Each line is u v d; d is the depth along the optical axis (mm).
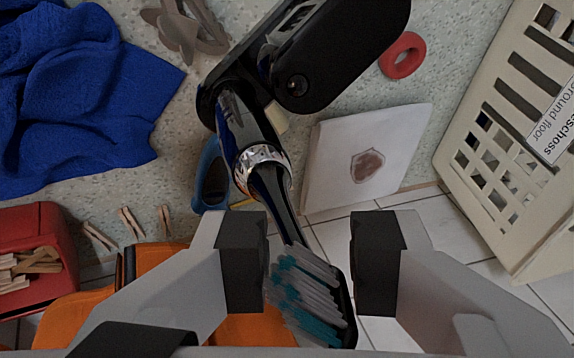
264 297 95
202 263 82
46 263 578
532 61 555
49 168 430
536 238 586
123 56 429
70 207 552
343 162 657
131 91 460
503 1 572
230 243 87
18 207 516
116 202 573
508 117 599
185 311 80
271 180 143
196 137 542
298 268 88
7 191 464
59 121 449
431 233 774
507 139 705
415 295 81
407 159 706
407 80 609
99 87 418
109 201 568
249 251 85
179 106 500
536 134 561
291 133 600
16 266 550
